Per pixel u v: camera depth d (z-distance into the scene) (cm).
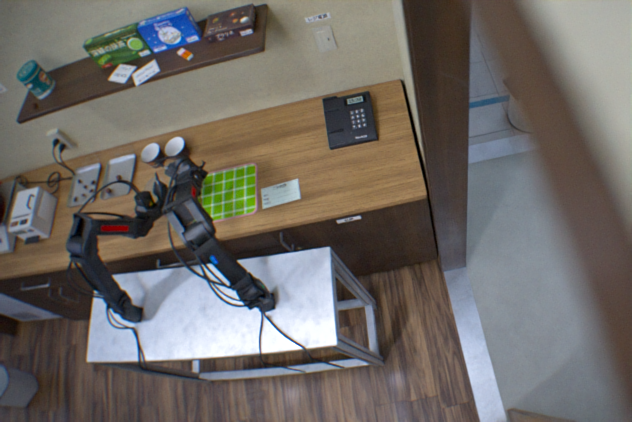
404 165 155.9
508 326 202.1
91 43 111.6
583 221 12.4
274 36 144.6
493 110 273.9
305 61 158.2
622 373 11.1
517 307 207.1
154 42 119.5
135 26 113.8
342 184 152.5
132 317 119.0
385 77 176.4
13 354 186.5
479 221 233.4
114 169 159.3
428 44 84.7
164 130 167.9
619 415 175.1
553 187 14.6
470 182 246.6
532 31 13.7
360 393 186.6
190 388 185.5
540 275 215.5
